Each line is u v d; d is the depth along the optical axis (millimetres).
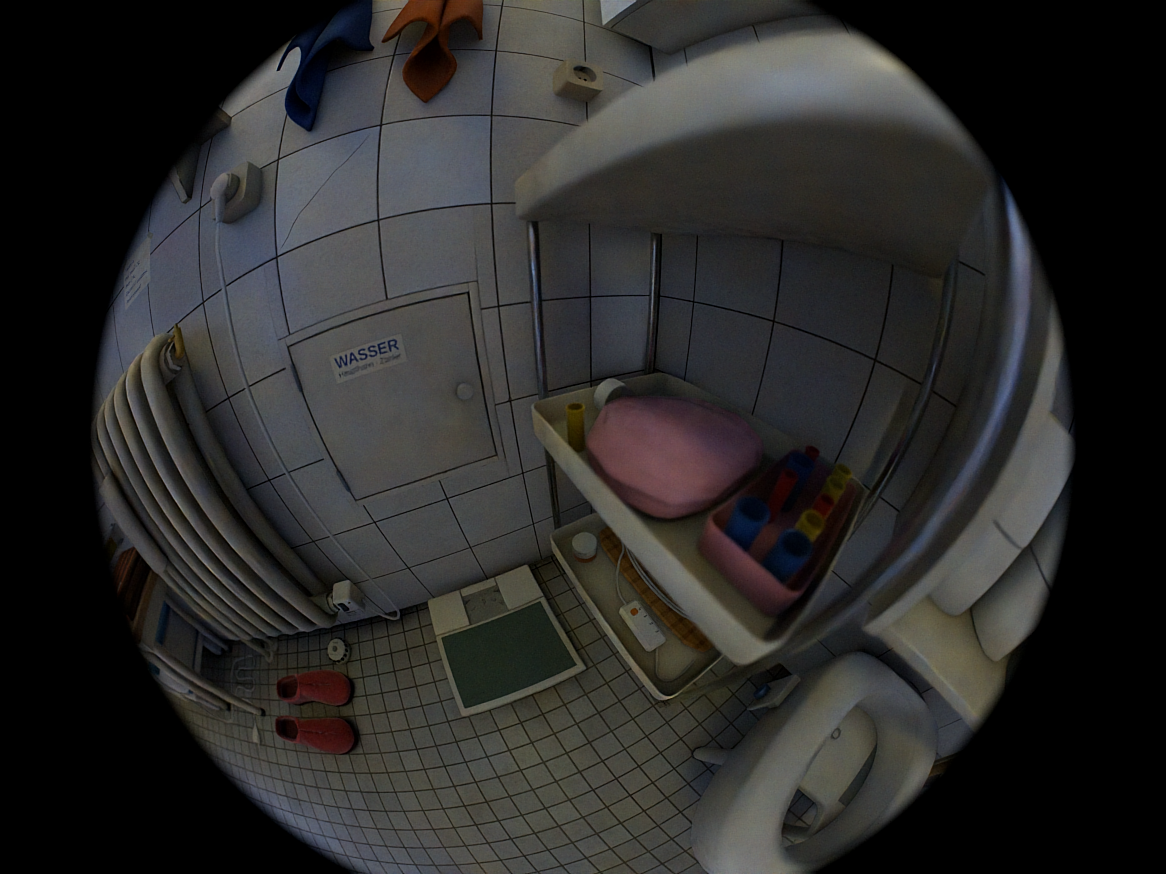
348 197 172
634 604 445
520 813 163
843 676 160
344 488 343
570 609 571
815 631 101
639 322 490
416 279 281
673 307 460
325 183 140
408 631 479
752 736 172
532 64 147
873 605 119
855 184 50
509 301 361
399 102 118
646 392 510
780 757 107
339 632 419
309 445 286
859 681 141
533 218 257
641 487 264
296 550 319
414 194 218
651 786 215
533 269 313
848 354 225
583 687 413
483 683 369
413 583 507
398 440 366
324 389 271
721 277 352
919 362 142
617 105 83
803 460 248
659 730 320
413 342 318
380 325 282
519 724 337
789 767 90
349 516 367
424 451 397
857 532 249
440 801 150
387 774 163
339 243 199
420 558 488
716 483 256
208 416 150
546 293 382
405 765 200
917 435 161
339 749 153
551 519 628
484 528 538
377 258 239
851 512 223
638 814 162
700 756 237
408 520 436
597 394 429
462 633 455
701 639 378
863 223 85
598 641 502
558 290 388
